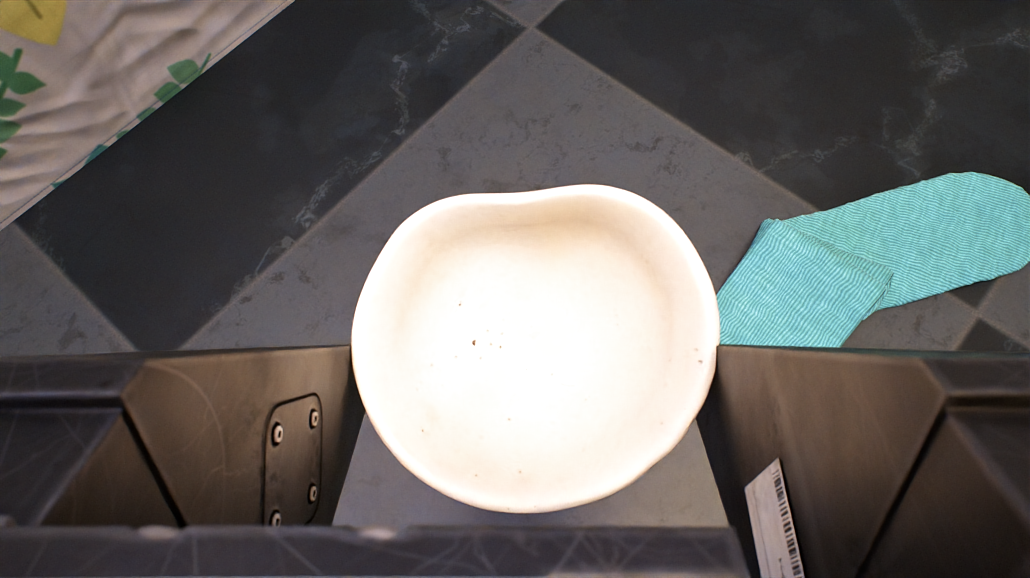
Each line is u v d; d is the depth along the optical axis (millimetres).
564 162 472
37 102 434
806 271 407
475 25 525
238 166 483
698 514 377
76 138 471
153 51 475
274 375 96
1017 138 463
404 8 535
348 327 431
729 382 121
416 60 514
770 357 100
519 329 159
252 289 444
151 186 479
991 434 57
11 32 397
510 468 139
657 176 464
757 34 509
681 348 134
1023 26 500
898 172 457
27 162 454
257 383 90
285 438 100
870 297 393
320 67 515
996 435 57
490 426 149
